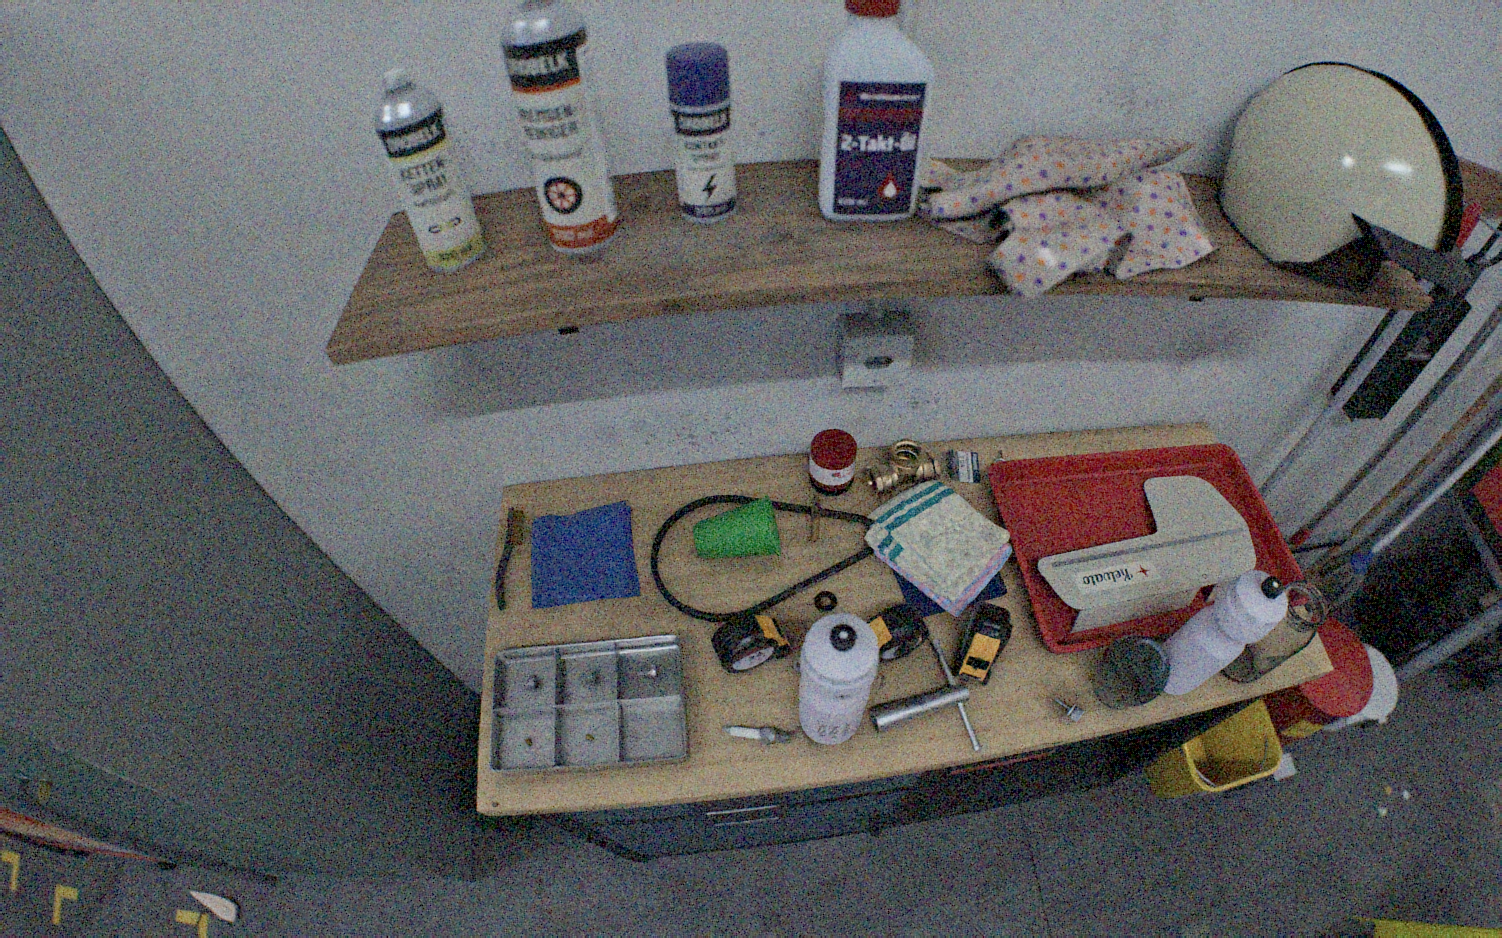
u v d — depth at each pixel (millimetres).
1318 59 547
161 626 633
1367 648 1585
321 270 622
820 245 542
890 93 460
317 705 963
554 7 376
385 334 477
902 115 476
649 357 832
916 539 904
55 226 441
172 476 678
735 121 590
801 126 604
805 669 622
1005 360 928
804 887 1456
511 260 529
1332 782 1572
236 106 443
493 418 871
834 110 474
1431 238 452
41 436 453
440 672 1472
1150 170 561
